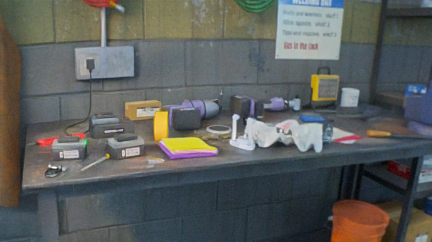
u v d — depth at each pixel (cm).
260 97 192.9
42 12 156.1
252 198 211.1
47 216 112.7
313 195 221.8
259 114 159.6
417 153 142.9
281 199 216.5
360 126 158.6
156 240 204.6
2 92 152.1
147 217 198.8
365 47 198.9
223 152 126.2
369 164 225.8
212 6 172.4
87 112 174.5
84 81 169.7
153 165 114.5
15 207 180.2
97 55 162.6
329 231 227.3
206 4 171.5
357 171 224.9
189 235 208.6
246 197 209.9
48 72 164.7
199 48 177.3
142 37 169.6
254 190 209.8
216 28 176.2
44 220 112.9
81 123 165.8
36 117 169.6
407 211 191.0
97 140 141.4
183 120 149.7
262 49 184.9
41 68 163.4
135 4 164.2
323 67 179.5
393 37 201.4
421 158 181.6
